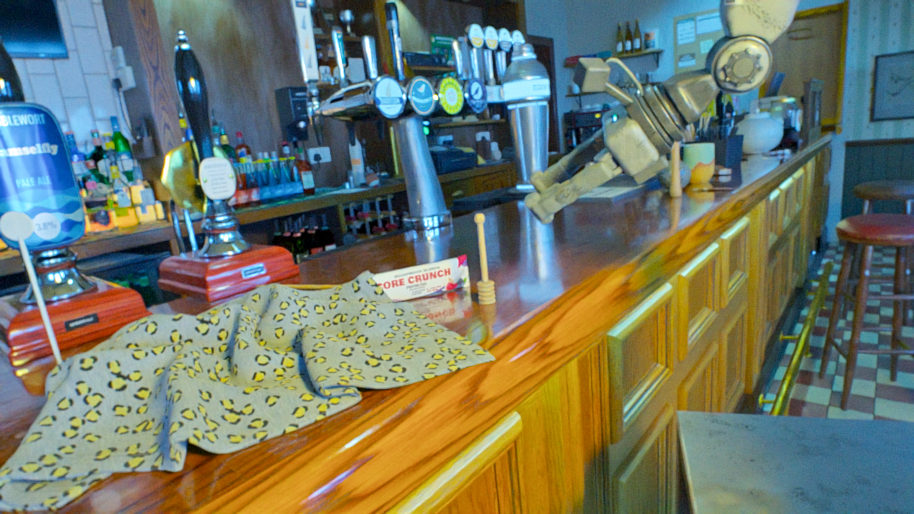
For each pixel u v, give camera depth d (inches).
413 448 15.34
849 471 19.46
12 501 12.59
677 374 49.86
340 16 120.88
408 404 15.97
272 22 112.73
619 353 36.02
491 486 26.90
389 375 17.40
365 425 14.98
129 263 75.08
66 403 15.30
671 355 45.60
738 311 67.74
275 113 115.12
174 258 34.30
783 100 87.67
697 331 52.67
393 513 20.59
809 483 19.12
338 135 128.73
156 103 84.81
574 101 222.59
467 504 25.37
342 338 21.52
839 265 149.30
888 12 150.19
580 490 30.68
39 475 12.96
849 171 166.64
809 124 105.42
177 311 29.17
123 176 86.73
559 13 210.68
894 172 159.08
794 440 21.71
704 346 57.13
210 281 30.46
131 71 86.66
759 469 20.23
